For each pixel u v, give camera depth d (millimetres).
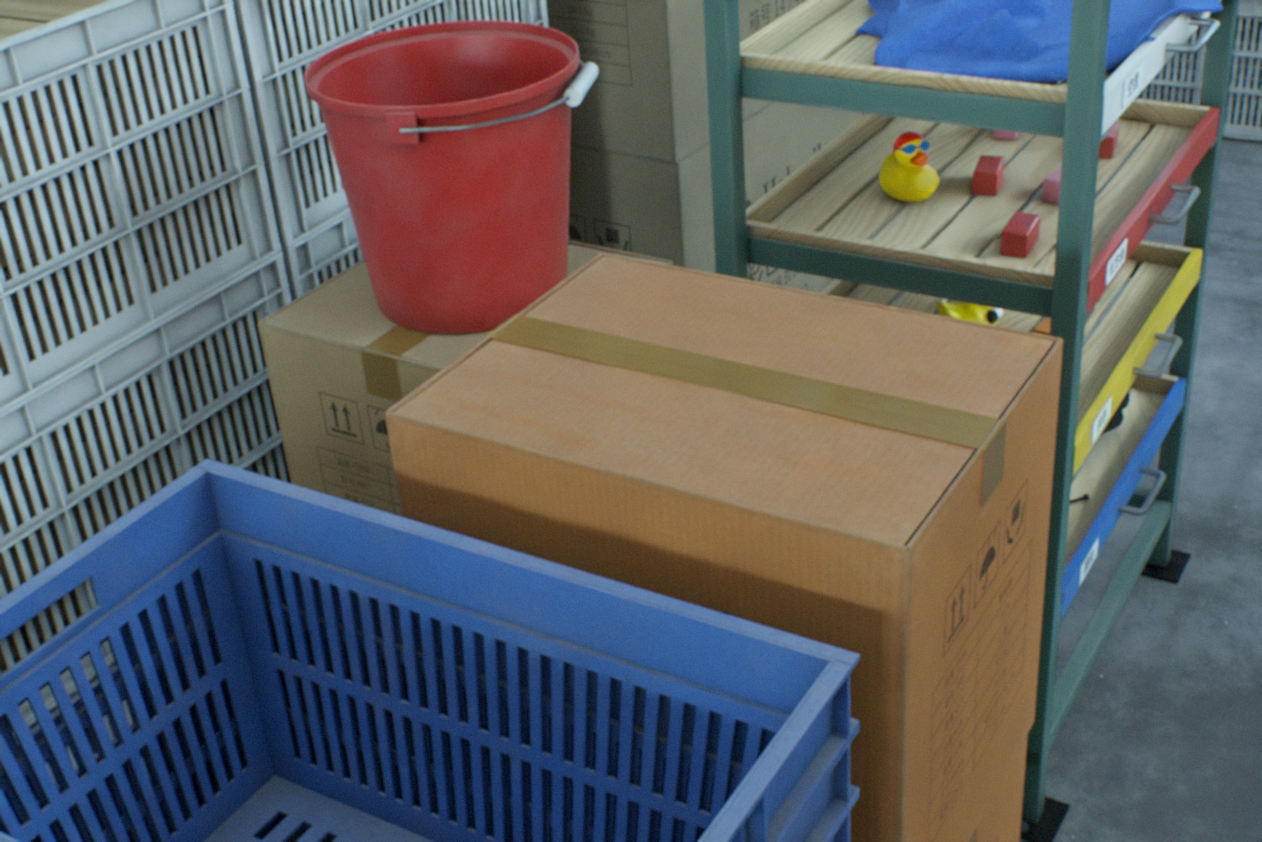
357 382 1673
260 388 1976
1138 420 2207
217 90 1797
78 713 1250
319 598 1327
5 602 1180
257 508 1312
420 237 1595
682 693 1139
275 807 1395
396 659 1291
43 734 1216
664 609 1118
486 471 1266
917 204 1907
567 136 1636
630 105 2482
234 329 1912
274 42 1858
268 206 1896
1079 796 2027
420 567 1237
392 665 1293
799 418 1247
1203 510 2556
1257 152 3836
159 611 1310
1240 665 2224
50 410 1686
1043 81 1649
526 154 1573
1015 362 1303
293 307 1748
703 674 1127
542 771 1247
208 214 1834
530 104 1548
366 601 1282
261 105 1849
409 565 1243
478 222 1586
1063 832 1976
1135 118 2097
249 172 1868
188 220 1809
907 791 1203
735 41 1699
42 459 1690
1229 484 2615
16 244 1617
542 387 1319
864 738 1188
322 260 2006
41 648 1211
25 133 1586
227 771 1427
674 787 1177
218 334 1878
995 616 1324
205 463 1335
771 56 1714
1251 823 1968
